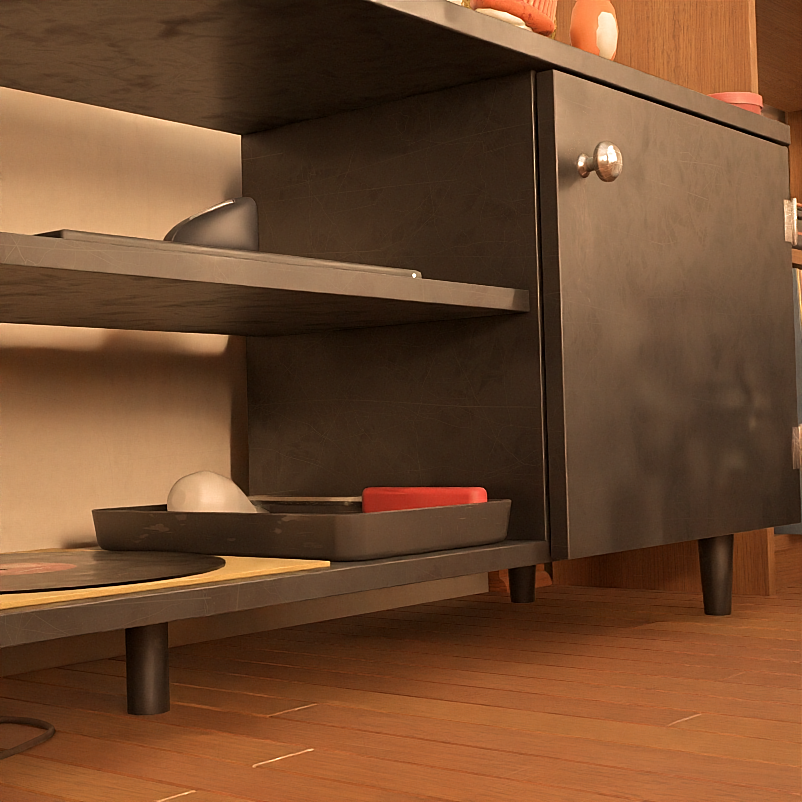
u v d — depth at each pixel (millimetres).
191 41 1056
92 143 1309
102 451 1304
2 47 1057
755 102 1465
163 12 983
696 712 975
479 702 1034
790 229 1498
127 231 1337
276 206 1350
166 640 1032
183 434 1381
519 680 1121
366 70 1154
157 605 832
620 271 1222
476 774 818
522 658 1231
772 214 1468
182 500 1172
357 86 1206
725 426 1365
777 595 1637
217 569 932
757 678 1099
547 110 1156
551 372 1153
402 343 1250
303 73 1158
